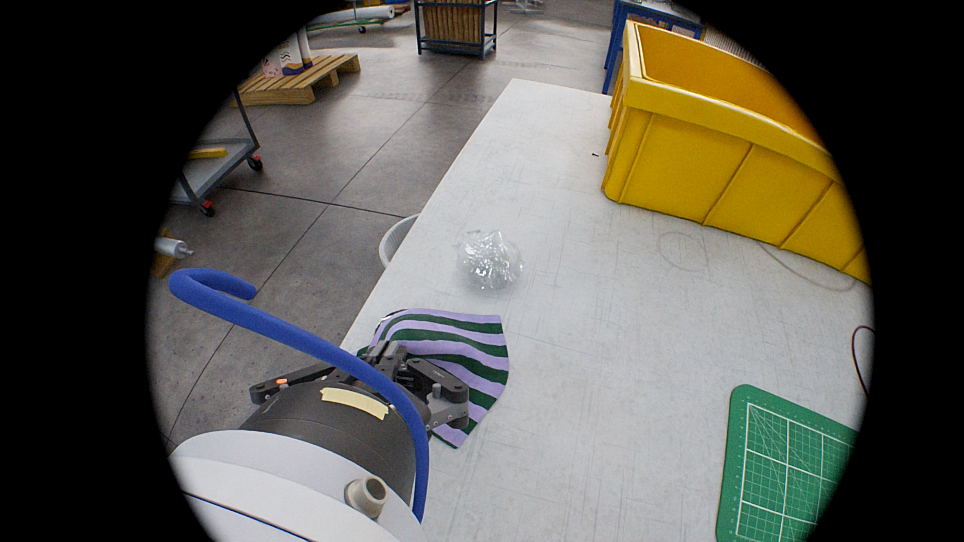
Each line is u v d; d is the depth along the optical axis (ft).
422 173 5.736
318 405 0.355
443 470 0.853
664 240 1.399
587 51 10.609
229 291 0.205
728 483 0.861
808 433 0.949
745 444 0.925
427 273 1.209
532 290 1.198
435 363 0.974
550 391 0.993
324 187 5.407
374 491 0.255
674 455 0.909
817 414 0.987
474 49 9.213
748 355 1.109
